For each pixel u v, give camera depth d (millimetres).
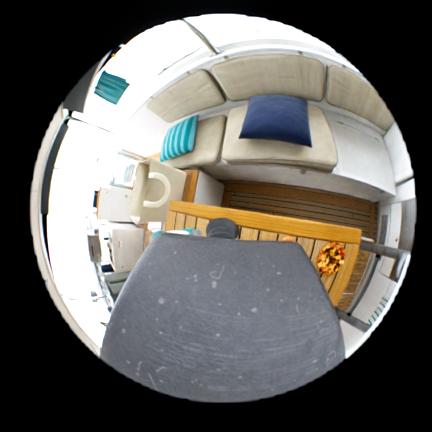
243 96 582
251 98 490
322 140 397
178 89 532
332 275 202
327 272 207
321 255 223
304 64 165
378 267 261
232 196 1153
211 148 751
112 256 1263
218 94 595
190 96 615
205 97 627
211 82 488
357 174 377
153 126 1066
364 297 270
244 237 327
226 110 804
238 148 598
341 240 206
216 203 1101
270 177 840
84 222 1618
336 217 718
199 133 816
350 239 191
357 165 372
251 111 463
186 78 444
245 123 489
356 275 441
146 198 579
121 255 1400
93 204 1170
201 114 903
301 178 693
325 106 417
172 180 744
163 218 715
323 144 396
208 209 384
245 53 239
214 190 1038
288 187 934
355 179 389
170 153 813
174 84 485
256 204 1048
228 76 419
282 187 958
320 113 387
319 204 803
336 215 720
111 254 1302
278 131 419
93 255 982
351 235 190
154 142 1479
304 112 356
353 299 434
